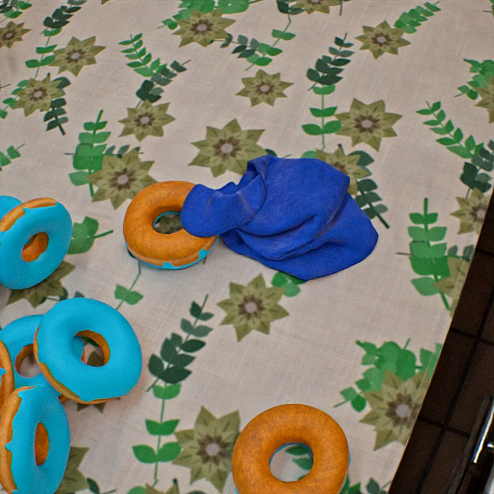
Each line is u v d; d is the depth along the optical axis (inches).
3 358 23.94
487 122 30.47
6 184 31.89
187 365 26.12
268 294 27.29
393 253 27.57
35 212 26.01
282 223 27.63
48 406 23.24
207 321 26.99
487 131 30.20
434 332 25.60
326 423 22.83
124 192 30.74
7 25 38.40
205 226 27.39
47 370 23.89
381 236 28.04
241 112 32.37
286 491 21.90
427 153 29.93
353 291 26.91
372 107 31.64
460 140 30.10
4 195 29.99
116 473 24.19
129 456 24.48
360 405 24.51
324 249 27.91
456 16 34.37
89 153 32.20
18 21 38.44
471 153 29.67
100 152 32.15
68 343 24.36
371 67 32.99
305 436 22.87
